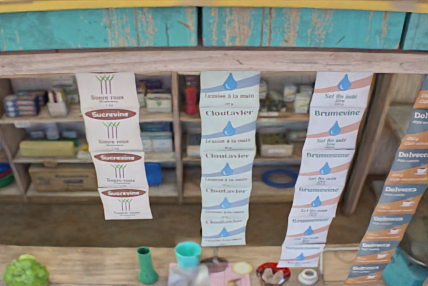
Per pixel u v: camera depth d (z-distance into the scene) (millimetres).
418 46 419
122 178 664
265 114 2562
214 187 690
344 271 1481
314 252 799
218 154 640
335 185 690
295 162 3211
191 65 508
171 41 413
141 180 671
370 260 827
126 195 691
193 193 2961
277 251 1567
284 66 511
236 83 558
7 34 402
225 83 558
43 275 1352
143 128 2912
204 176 670
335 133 614
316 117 599
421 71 516
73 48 436
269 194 2965
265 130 2900
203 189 694
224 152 638
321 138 620
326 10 394
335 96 575
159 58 501
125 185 679
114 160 641
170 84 2761
